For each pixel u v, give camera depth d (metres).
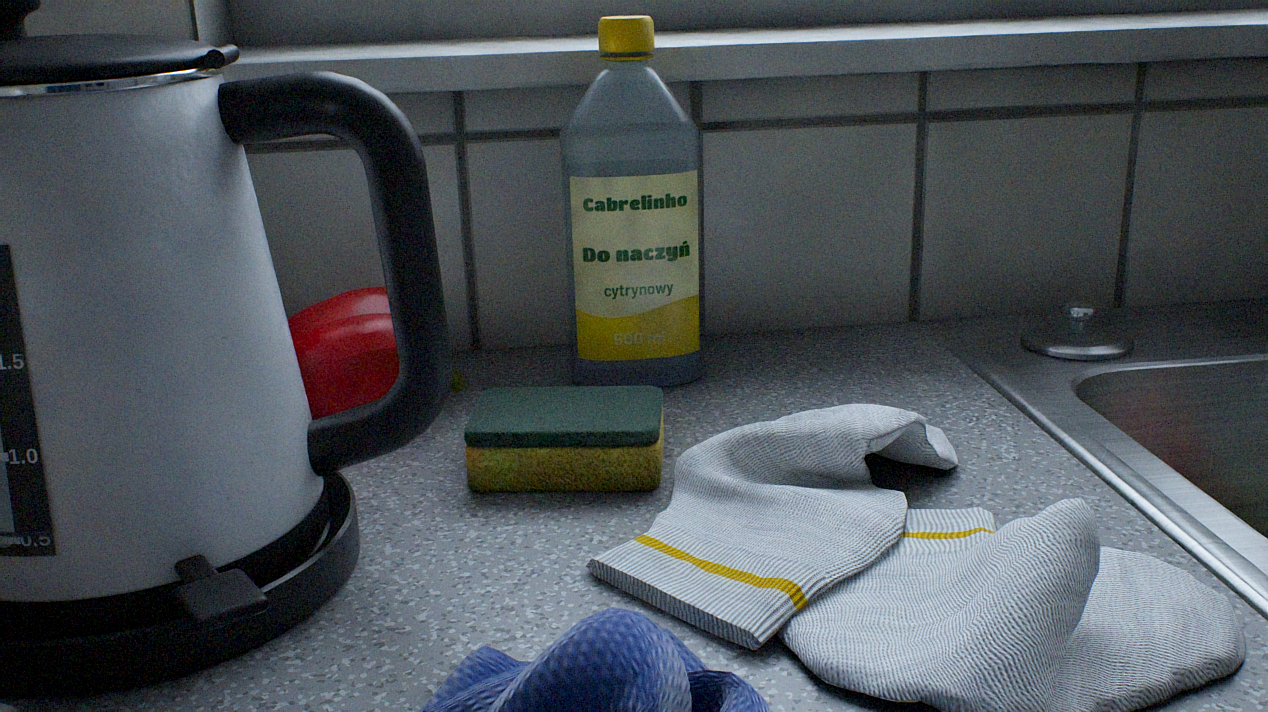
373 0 0.811
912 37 0.731
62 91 0.396
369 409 0.498
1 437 0.414
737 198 0.783
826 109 0.772
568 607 0.478
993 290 0.827
